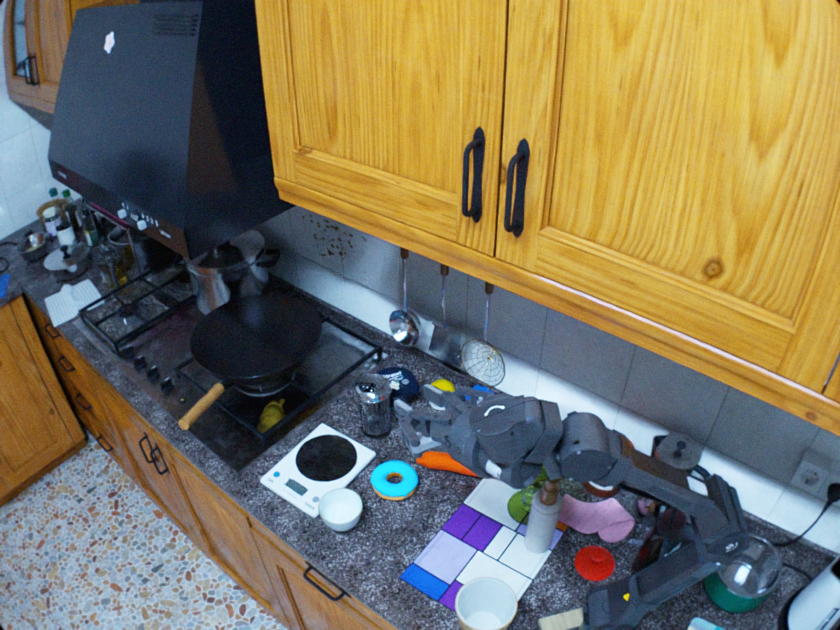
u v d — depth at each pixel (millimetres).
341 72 847
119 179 1144
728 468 1140
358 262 1584
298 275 1796
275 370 1503
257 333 1600
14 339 1988
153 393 1498
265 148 1113
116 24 1098
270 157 1128
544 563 1128
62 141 1310
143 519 2214
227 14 960
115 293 1878
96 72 1167
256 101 1066
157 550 2104
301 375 1557
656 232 664
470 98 730
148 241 1967
